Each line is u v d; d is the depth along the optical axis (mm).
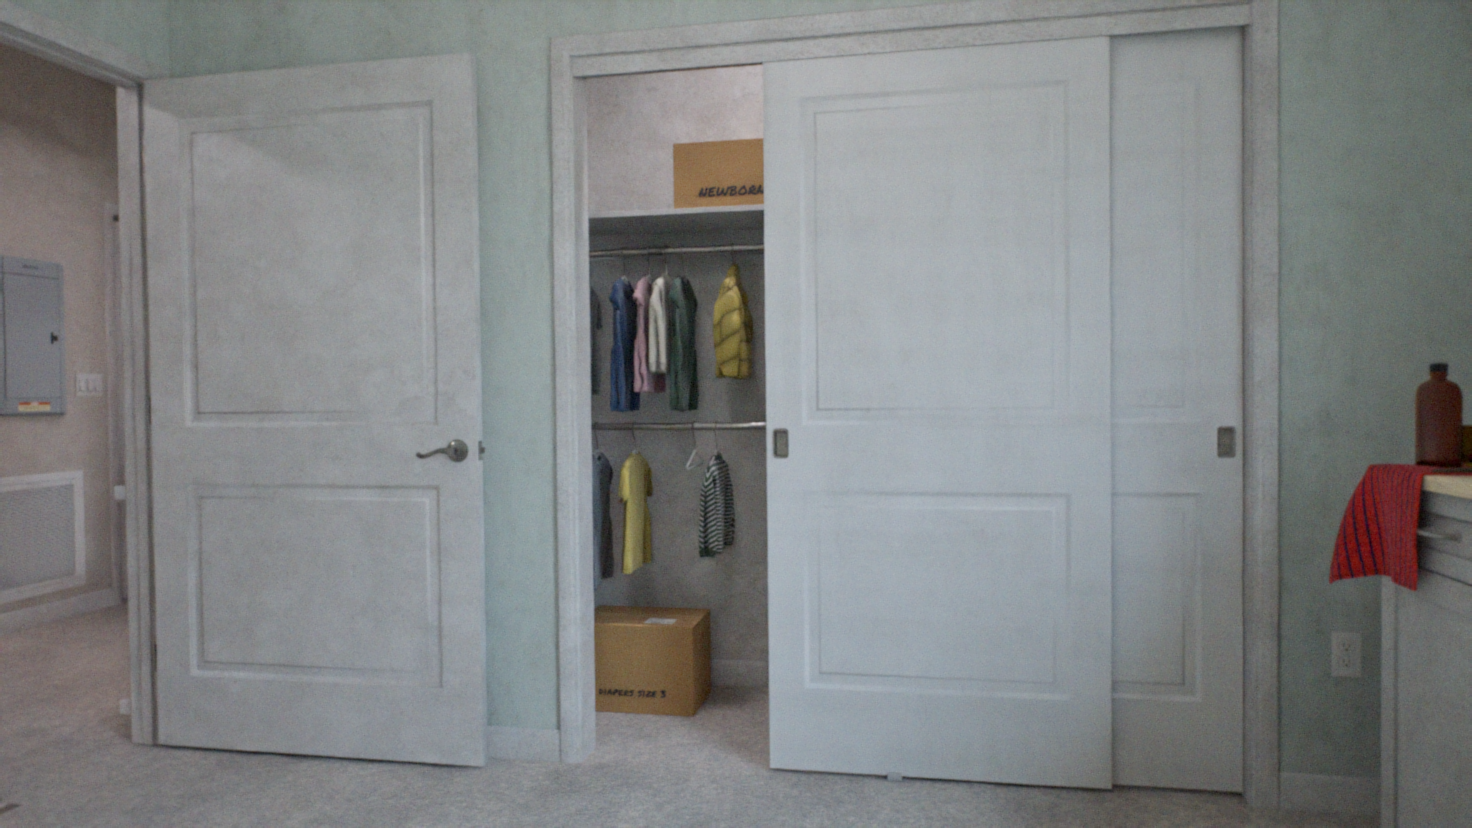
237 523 2956
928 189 2670
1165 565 2612
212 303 2956
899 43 2667
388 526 2859
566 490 2860
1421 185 2425
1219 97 2558
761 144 3211
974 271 2652
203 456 2971
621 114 3667
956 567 2678
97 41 2813
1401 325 2441
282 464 2920
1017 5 2586
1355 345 2462
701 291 3623
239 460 2947
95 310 5080
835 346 2729
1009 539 2649
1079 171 2591
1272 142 2474
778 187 2747
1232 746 2587
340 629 2897
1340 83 2455
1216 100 2560
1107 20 2562
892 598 2714
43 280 4748
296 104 2884
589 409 2969
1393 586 2052
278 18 3024
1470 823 1781
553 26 2852
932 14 2629
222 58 3065
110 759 2949
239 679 2964
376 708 2877
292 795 2667
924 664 2701
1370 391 2458
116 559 5180
